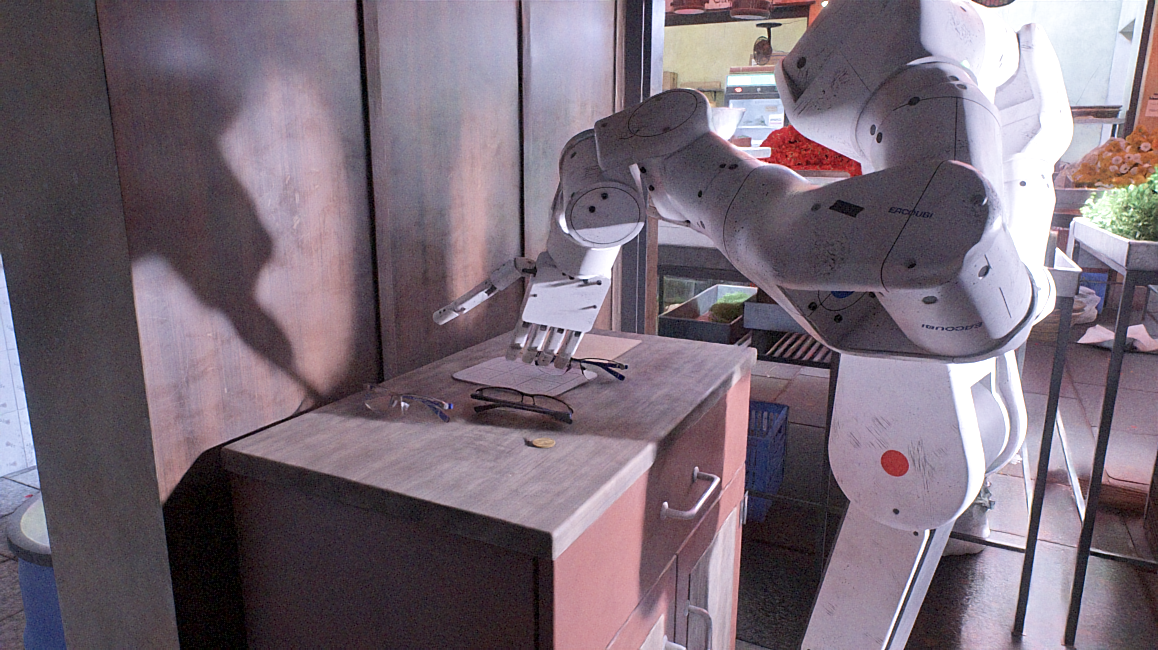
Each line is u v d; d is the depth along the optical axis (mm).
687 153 671
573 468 809
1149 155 4239
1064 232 5447
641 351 1254
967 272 456
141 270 781
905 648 1874
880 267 468
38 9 753
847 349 579
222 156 850
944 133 513
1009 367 919
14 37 779
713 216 616
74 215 795
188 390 844
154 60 770
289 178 935
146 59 763
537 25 1400
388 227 1093
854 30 601
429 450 854
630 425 930
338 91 990
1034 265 954
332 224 1006
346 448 859
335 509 810
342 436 894
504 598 728
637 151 677
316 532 831
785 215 542
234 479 876
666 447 918
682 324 3058
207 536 887
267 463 830
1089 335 4601
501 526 699
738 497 1298
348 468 807
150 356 800
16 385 2820
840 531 961
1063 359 1771
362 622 827
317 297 996
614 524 813
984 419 871
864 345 572
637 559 888
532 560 703
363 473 795
